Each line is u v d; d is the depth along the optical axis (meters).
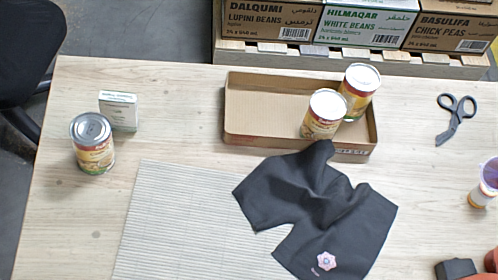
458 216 1.116
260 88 1.228
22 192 1.996
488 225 1.113
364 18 2.232
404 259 1.051
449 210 1.121
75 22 2.462
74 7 2.509
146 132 1.134
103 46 2.407
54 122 1.121
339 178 1.112
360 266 1.021
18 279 0.944
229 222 1.044
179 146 1.126
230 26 2.251
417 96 1.275
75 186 1.050
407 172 1.158
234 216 1.052
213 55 2.446
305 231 1.049
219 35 2.329
